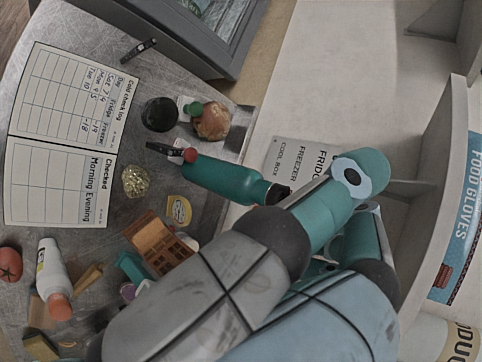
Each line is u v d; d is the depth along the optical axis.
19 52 0.144
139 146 0.373
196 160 0.435
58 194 0.256
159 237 0.382
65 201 0.268
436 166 0.175
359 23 0.393
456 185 0.127
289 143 0.452
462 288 0.195
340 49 0.420
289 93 0.488
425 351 0.135
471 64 0.180
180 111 0.395
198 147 0.493
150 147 0.366
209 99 0.478
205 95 0.465
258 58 0.574
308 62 0.469
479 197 0.131
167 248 0.356
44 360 0.193
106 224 0.341
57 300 0.157
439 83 0.273
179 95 0.411
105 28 0.243
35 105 0.193
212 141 0.480
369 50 0.375
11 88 0.154
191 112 0.375
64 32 0.191
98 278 0.321
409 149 0.309
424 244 0.148
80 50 0.226
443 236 0.128
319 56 0.453
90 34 0.227
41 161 0.222
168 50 0.436
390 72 0.342
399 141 0.323
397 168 0.320
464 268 0.130
